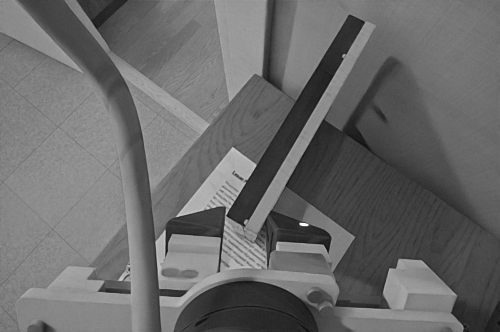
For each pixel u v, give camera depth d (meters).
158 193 0.328
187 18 1.368
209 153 0.341
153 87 1.264
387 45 0.234
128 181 0.079
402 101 0.272
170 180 0.332
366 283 0.301
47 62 1.309
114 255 0.310
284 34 0.304
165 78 1.281
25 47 1.332
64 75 1.290
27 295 0.101
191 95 1.257
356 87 0.298
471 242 0.311
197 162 0.338
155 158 1.181
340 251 0.308
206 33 1.344
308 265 0.111
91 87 1.272
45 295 0.101
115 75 0.069
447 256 0.307
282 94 0.361
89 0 1.221
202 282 0.104
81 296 0.103
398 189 0.327
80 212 1.123
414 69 0.235
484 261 0.305
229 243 0.311
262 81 0.366
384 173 0.332
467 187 0.309
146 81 1.272
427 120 0.270
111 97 0.070
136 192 0.079
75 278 0.121
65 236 1.099
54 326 0.103
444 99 0.239
